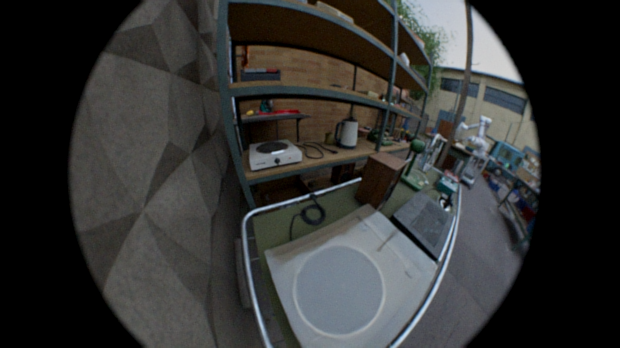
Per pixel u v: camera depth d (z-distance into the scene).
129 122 0.072
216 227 0.417
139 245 0.071
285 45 0.467
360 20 0.388
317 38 0.403
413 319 0.109
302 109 1.769
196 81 0.334
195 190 0.309
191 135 0.328
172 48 0.127
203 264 0.230
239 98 0.546
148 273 0.061
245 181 0.464
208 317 0.113
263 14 0.208
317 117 1.949
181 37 0.134
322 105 1.862
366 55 0.506
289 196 0.899
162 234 0.134
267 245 0.352
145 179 0.117
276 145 0.583
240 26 0.249
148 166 0.126
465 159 0.620
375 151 0.771
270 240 0.369
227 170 0.818
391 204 0.510
